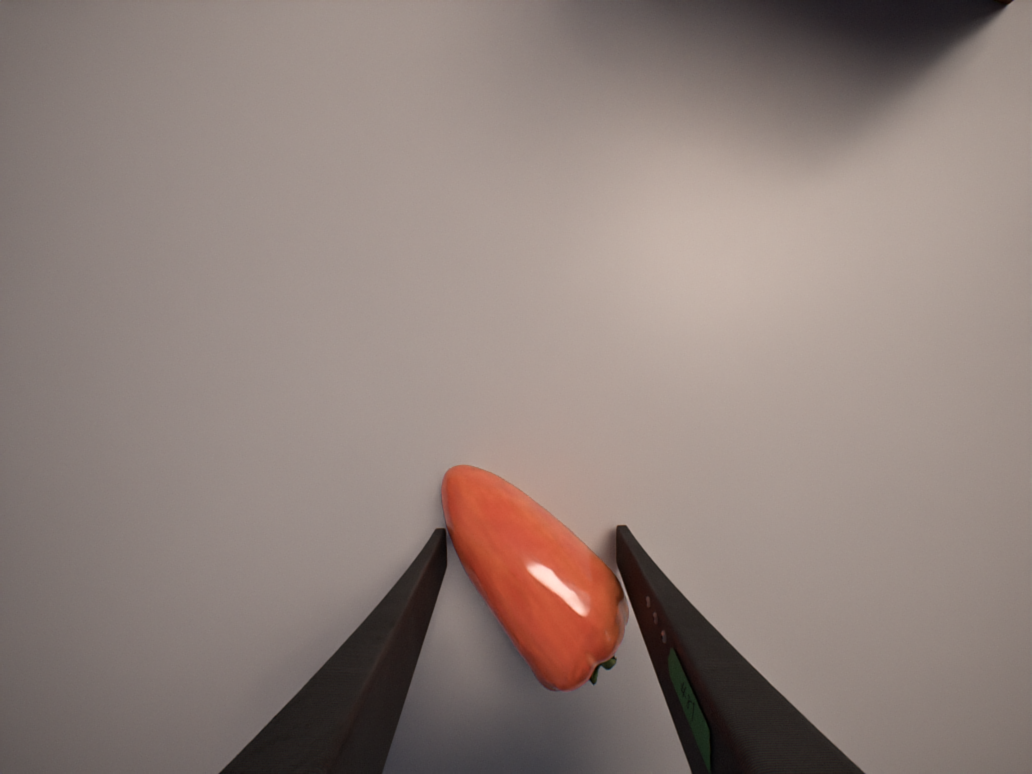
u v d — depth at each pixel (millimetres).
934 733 143
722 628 153
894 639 145
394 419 173
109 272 194
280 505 181
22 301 202
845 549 147
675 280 155
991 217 140
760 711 71
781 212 150
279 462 181
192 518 188
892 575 145
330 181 177
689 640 89
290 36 179
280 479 181
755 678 78
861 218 146
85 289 196
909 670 144
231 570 185
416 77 170
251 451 183
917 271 143
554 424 163
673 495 156
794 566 150
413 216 171
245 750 66
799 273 149
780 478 150
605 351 159
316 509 178
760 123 150
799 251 149
